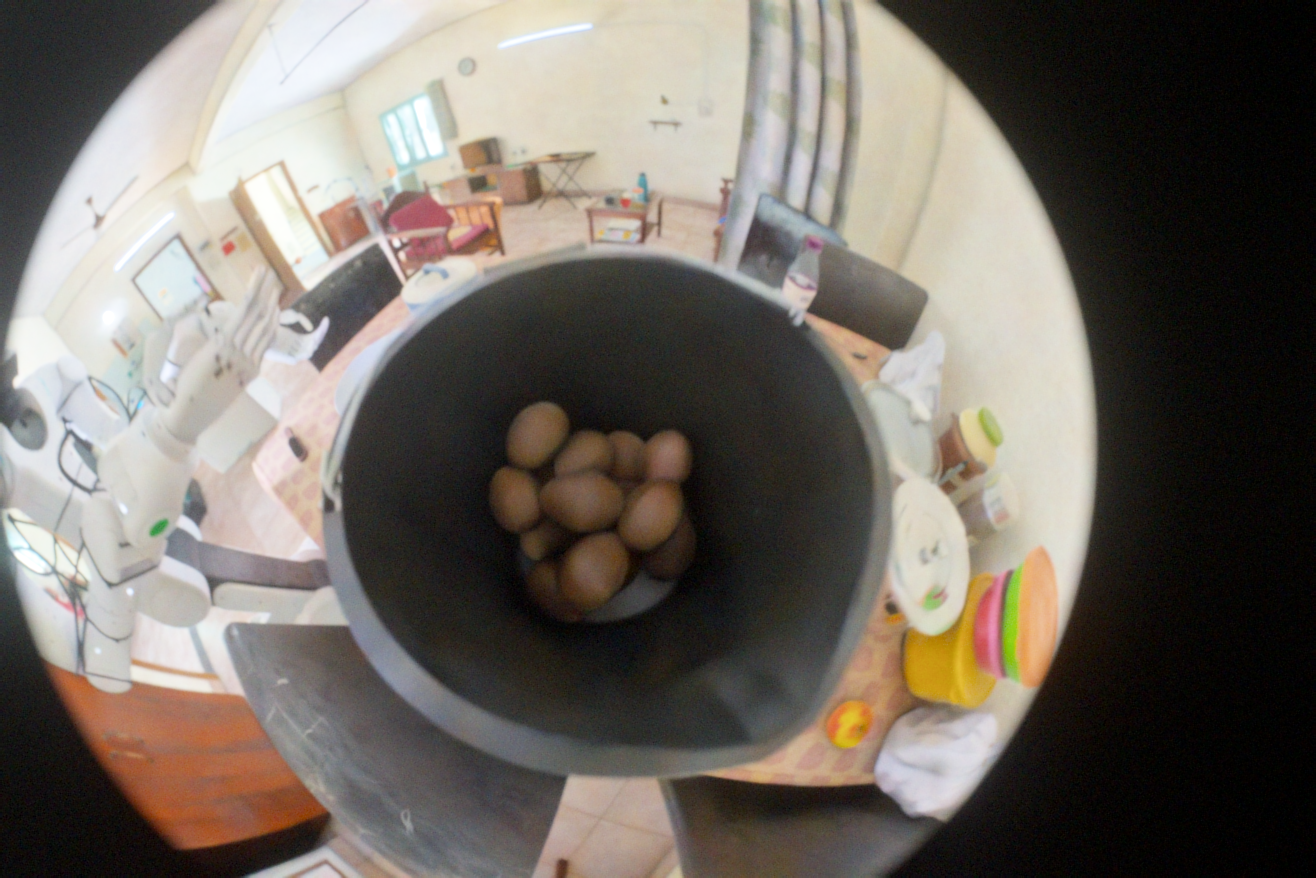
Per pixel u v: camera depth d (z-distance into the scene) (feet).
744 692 0.292
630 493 0.960
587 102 7.419
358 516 0.483
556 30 4.810
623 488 1.061
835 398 0.457
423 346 0.721
